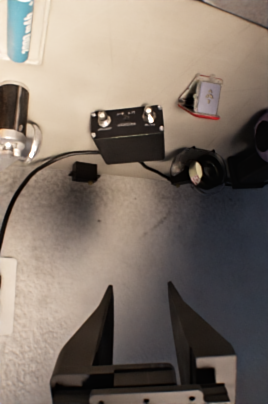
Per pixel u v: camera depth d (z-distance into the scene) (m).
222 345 0.148
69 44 0.257
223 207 0.697
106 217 0.572
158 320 0.553
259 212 0.740
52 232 0.523
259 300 0.661
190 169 0.476
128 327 0.527
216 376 0.143
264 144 0.400
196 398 0.124
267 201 0.763
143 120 0.351
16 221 0.504
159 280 0.578
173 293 0.200
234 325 0.616
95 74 0.298
